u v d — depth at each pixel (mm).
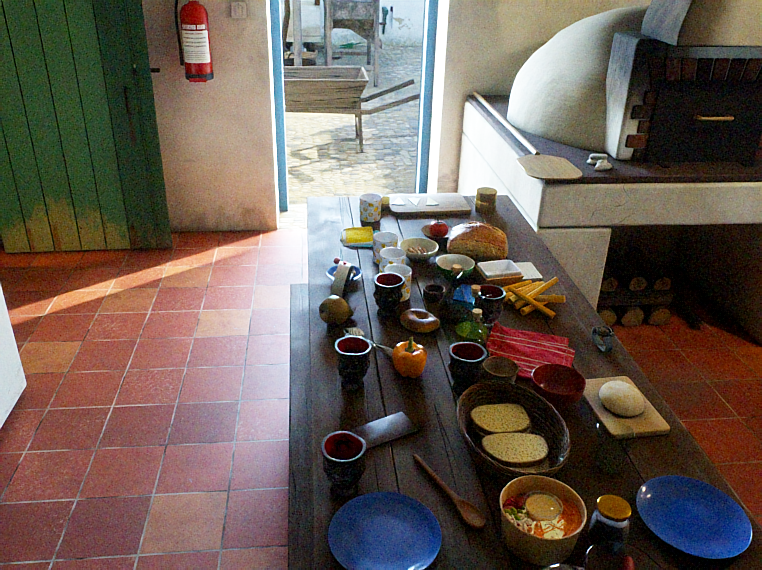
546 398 1520
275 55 4144
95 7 3399
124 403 2751
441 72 4056
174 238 4184
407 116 6984
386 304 1864
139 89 3605
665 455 1430
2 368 2558
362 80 5523
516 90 3475
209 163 4097
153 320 3325
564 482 1353
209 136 4023
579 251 2893
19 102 3555
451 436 1467
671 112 2841
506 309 1961
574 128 3107
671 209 2844
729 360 3129
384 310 1891
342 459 1324
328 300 1833
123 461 2458
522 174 2994
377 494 1288
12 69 3478
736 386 2951
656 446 1454
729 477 2456
